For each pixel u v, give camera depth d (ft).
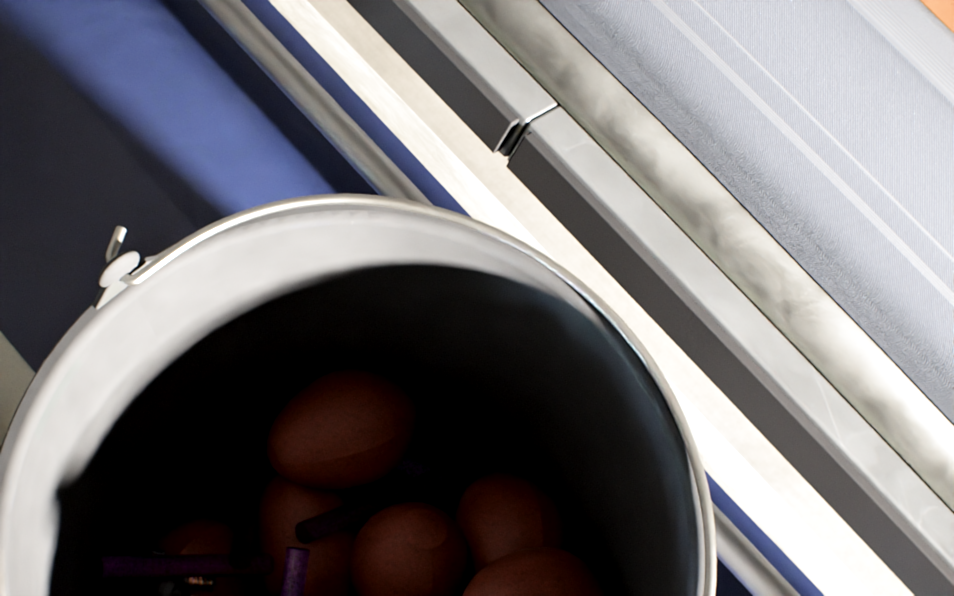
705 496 2.601
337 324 3.111
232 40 3.771
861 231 4.774
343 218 2.735
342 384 3.210
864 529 2.922
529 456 3.383
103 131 3.703
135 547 3.309
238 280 2.852
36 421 2.642
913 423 5.037
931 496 2.920
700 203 5.209
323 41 3.779
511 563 3.063
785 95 4.787
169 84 3.740
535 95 3.098
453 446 3.498
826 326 5.105
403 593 3.153
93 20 3.779
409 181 3.518
